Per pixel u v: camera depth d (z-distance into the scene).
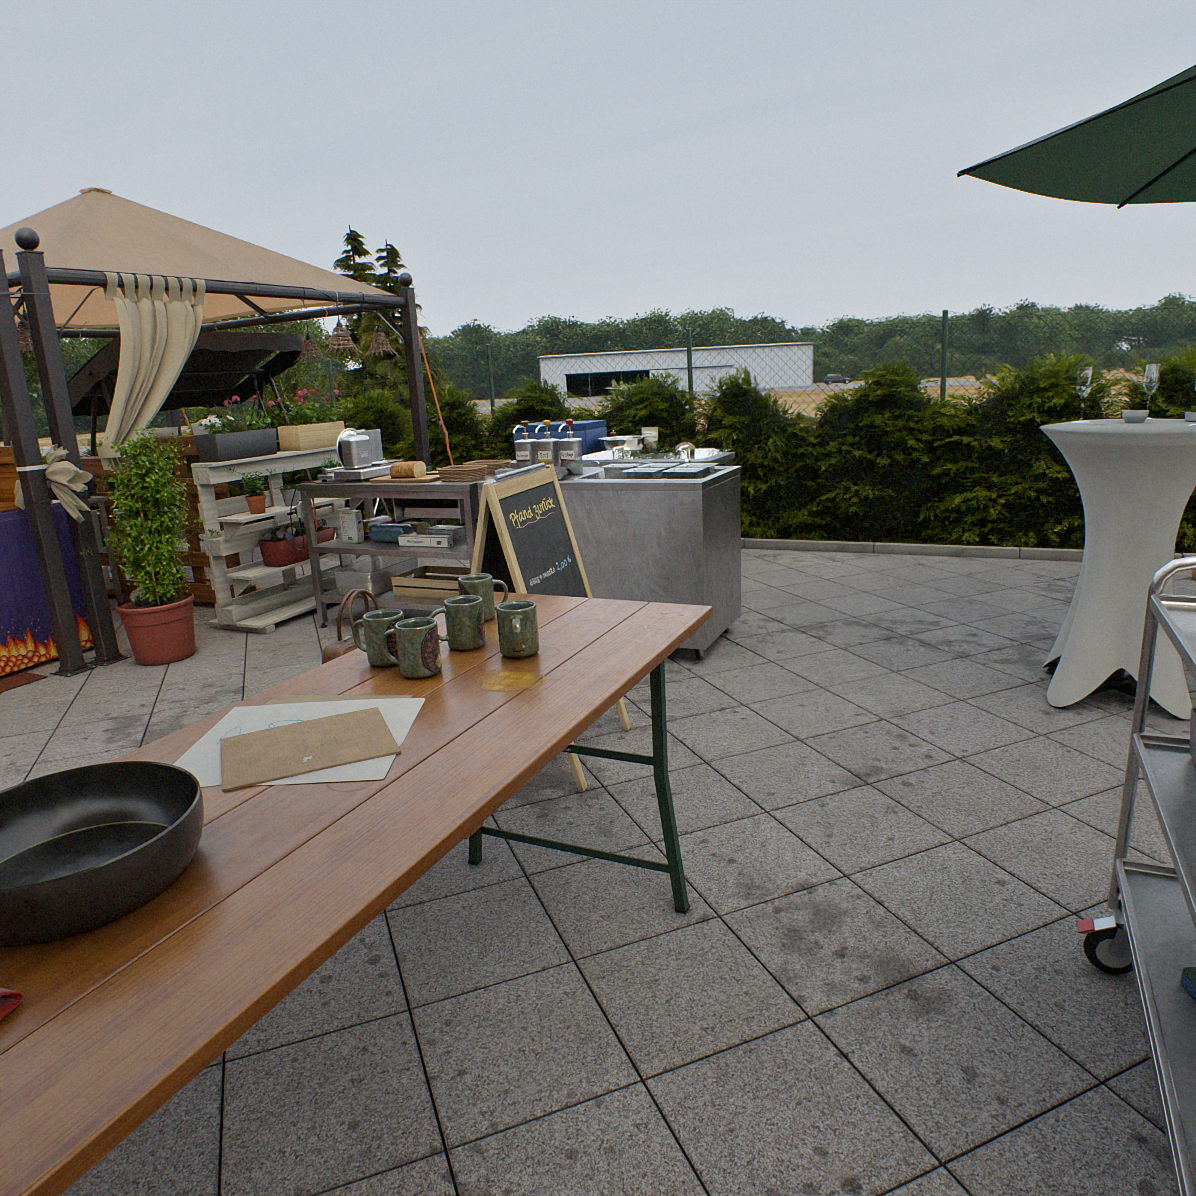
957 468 6.184
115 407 4.446
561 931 2.105
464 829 1.151
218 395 7.781
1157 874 1.734
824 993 1.836
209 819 1.184
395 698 1.615
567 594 3.031
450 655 1.866
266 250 6.193
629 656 1.794
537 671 1.732
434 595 4.707
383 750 1.378
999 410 5.992
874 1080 1.594
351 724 1.487
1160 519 3.014
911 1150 1.439
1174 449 2.833
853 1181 1.390
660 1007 1.825
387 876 1.023
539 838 2.322
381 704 1.586
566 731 1.427
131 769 1.180
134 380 4.561
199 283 4.899
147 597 4.419
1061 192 3.773
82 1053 0.752
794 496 6.723
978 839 2.396
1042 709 3.262
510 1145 1.500
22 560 4.379
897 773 2.823
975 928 2.015
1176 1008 1.365
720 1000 1.835
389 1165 1.470
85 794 1.172
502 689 1.640
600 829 2.581
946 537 6.248
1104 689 3.323
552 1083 1.636
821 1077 1.611
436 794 1.227
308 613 5.351
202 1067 0.762
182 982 0.846
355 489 4.604
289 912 0.959
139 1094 0.705
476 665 1.795
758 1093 1.584
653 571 3.960
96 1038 0.771
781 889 2.225
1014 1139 1.441
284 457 5.269
